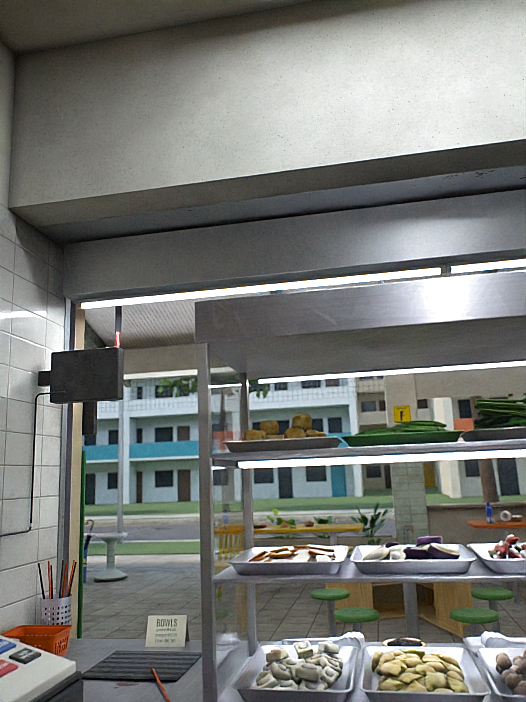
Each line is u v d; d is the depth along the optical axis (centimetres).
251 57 183.2
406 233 192.5
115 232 211.5
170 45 189.9
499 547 127.0
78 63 195.7
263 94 179.8
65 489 214.4
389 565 122.6
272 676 130.3
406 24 175.1
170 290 211.5
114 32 192.5
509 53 167.0
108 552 862.0
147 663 159.2
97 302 216.2
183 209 195.6
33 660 120.5
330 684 129.6
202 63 186.3
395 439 126.5
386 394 828.9
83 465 224.1
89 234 212.3
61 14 184.3
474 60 168.7
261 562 126.7
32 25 188.3
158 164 182.2
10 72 197.4
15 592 178.5
